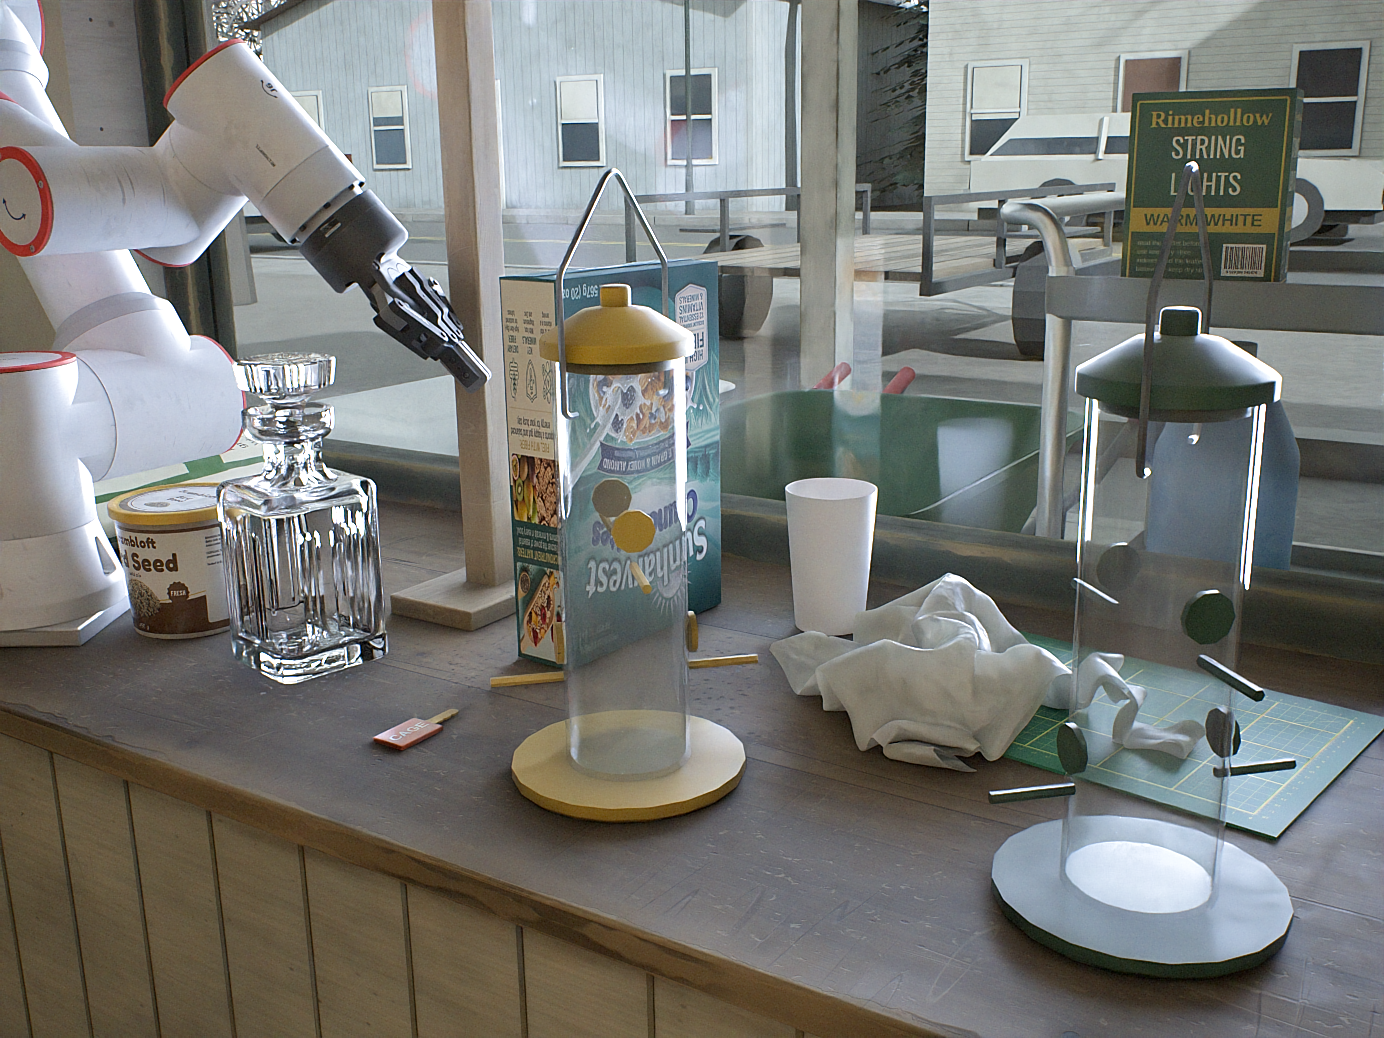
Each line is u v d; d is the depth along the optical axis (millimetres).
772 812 819
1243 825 789
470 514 1201
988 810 817
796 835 791
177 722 965
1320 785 837
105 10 1615
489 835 796
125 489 1366
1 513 1106
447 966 810
